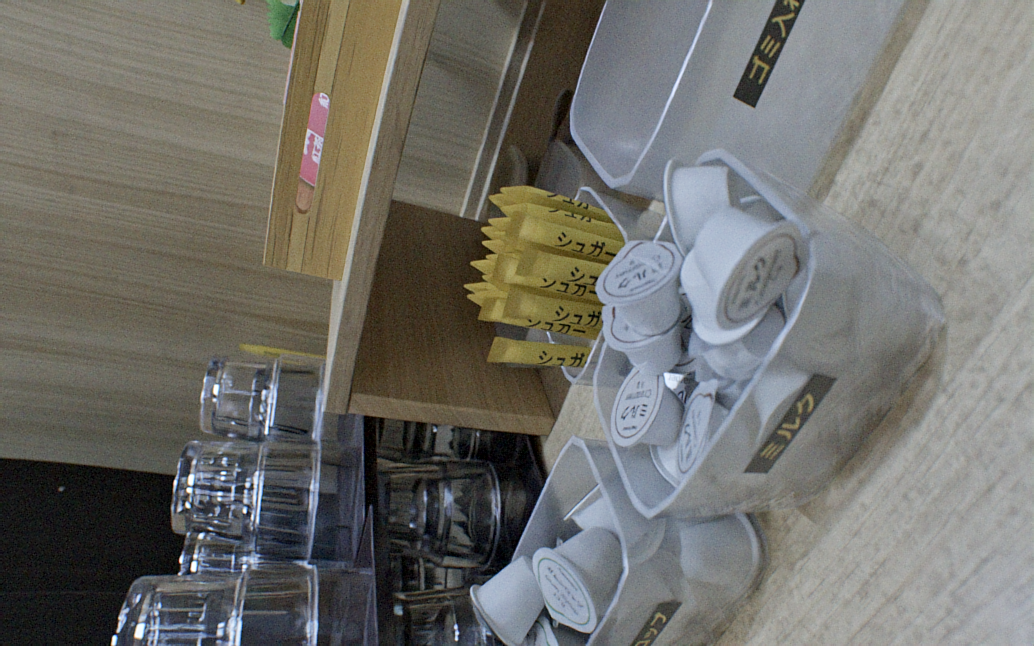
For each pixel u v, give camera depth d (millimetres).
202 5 553
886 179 207
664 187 175
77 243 643
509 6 646
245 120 631
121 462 834
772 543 236
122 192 629
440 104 688
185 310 733
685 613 232
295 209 344
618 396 230
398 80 287
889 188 206
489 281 275
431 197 750
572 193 490
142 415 800
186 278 710
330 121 322
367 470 380
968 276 172
